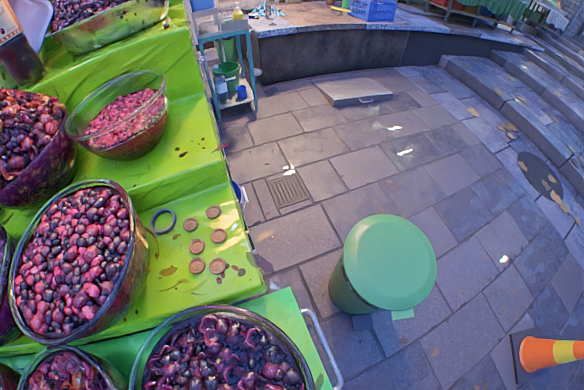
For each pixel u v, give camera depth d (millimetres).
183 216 423
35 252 231
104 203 288
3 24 213
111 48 378
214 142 436
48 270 226
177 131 463
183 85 507
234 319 313
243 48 2261
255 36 1603
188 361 274
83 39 352
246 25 1195
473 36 2156
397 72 2226
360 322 861
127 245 265
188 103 525
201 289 345
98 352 346
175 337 289
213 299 336
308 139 1565
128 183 384
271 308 418
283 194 1310
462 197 1273
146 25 429
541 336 724
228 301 360
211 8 1039
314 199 1285
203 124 472
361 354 833
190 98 537
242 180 1369
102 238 256
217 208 428
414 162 1442
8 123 224
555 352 534
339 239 1148
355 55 2035
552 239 1051
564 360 483
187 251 382
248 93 1729
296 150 1505
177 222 415
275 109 1776
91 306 209
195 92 536
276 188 1335
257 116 1727
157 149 433
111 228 265
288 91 1933
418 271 582
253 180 1371
